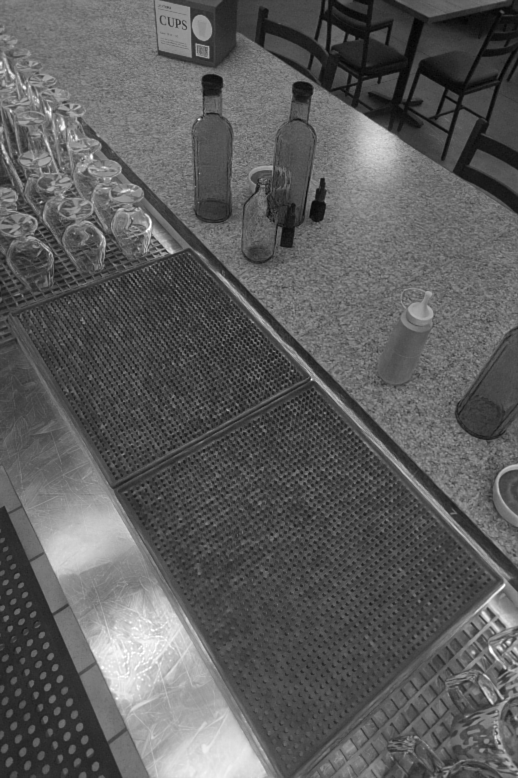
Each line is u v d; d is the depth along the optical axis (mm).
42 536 836
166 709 708
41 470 905
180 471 834
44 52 1615
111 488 811
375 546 784
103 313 1022
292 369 981
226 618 706
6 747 1432
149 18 1845
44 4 1837
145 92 1516
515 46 3145
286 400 936
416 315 805
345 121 1508
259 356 988
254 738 632
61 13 1804
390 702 734
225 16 1610
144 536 765
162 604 788
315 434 896
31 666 1542
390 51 3410
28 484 888
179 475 821
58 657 1561
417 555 771
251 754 686
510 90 4283
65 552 824
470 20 5194
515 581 758
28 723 1460
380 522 808
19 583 1685
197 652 753
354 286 1078
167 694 719
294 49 4460
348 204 1256
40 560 1733
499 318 1052
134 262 1245
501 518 784
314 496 821
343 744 691
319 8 5089
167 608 785
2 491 1868
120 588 797
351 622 716
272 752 622
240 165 1323
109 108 1443
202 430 876
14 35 1667
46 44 1649
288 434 893
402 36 4819
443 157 3509
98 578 804
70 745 1441
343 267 1112
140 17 1843
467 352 988
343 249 1150
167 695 718
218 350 993
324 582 738
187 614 697
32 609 1633
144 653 747
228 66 1666
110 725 1477
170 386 929
